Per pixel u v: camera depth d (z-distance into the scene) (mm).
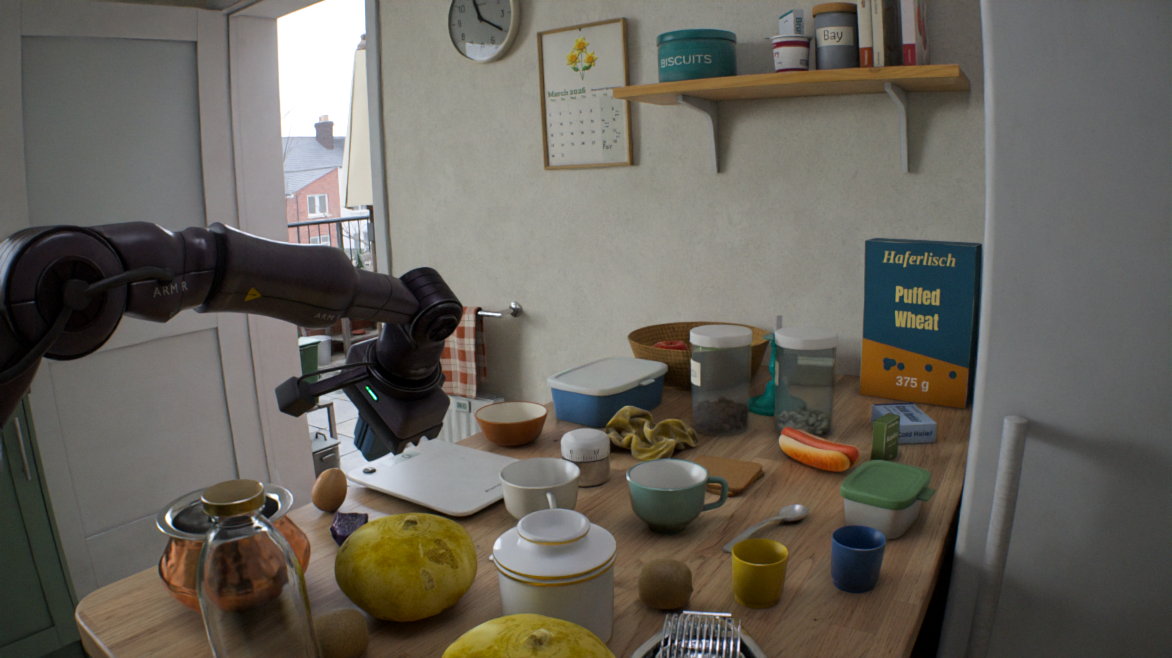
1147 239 542
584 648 466
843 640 569
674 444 998
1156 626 573
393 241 2057
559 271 1742
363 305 534
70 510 2097
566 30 1589
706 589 669
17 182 1888
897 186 1267
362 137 4374
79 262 335
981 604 629
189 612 632
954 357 1127
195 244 412
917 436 995
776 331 1070
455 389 1895
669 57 1299
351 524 791
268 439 2786
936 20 1163
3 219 1865
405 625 626
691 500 762
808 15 1296
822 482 894
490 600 667
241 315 2662
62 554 1691
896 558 692
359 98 4362
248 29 2542
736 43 1320
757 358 1306
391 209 2039
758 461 978
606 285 1674
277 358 2811
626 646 587
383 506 881
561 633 480
